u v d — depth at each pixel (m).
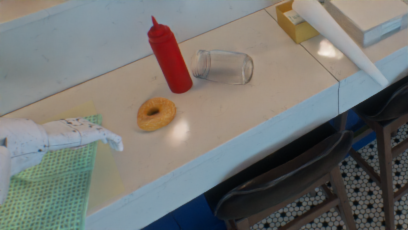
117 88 0.961
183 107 0.910
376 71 0.960
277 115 0.886
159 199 0.824
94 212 0.735
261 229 1.651
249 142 0.890
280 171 0.887
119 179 0.781
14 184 0.778
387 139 1.284
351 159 1.876
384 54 1.013
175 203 0.862
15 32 0.829
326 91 0.943
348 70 0.977
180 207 1.367
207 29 1.103
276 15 1.149
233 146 0.865
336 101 1.001
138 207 0.801
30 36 0.850
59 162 0.808
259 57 1.022
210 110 0.901
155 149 0.830
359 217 1.673
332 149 0.932
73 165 0.801
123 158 0.817
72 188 0.767
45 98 0.947
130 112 0.905
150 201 0.811
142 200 0.796
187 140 0.843
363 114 1.237
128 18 0.953
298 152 1.124
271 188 0.882
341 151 0.976
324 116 1.009
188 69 1.000
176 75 0.897
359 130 1.704
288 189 0.920
